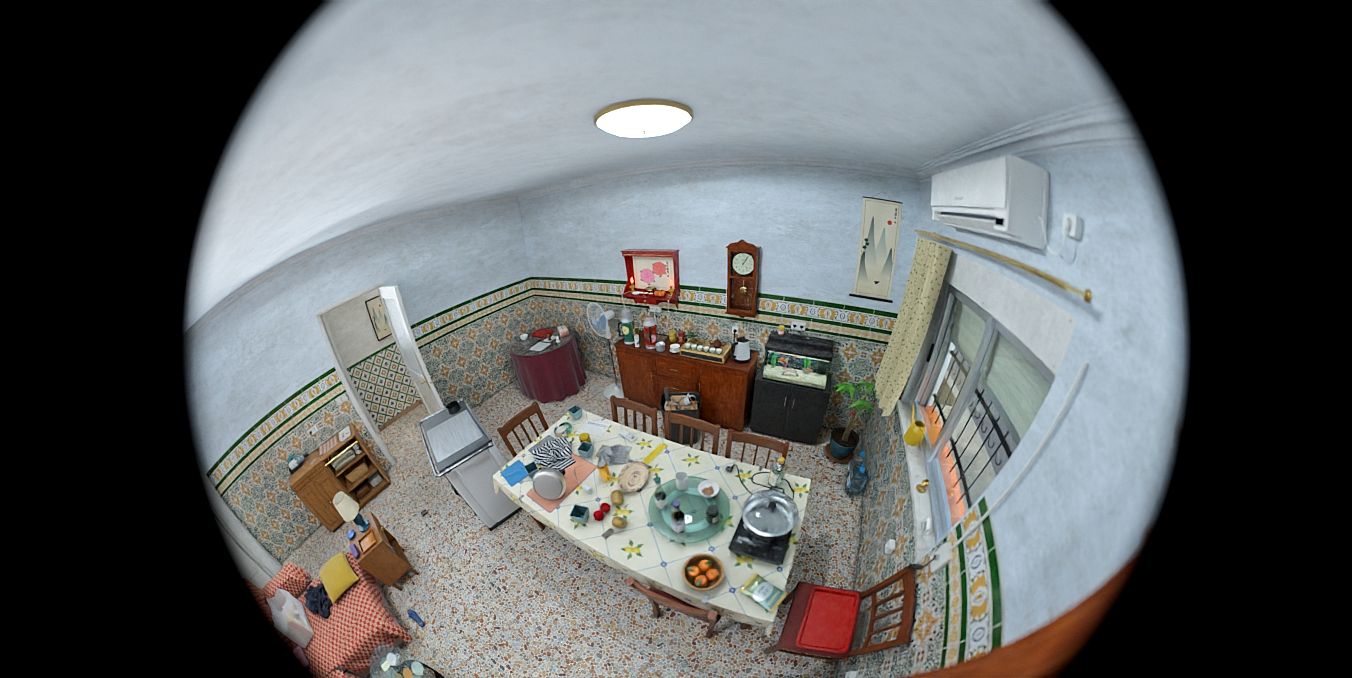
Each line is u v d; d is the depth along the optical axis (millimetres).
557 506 1476
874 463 2115
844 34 335
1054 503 261
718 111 1021
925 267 1390
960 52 212
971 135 607
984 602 322
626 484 1647
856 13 247
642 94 800
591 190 2986
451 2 127
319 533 981
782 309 2679
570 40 389
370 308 2519
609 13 314
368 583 788
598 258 3361
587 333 3996
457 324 3088
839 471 2440
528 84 556
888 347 1933
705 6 312
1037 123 245
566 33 356
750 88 751
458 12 161
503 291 3671
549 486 1472
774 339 2658
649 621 1362
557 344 3520
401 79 255
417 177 1051
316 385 1377
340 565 665
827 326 2548
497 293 3585
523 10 234
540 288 4061
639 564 1182
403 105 362
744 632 1263
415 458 2452
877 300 2228
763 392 2740
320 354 1429
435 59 261
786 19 330
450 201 2254
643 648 1176
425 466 2380
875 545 1425
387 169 724
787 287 2576
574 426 2137
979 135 569
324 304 1428
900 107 641
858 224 2056
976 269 956
